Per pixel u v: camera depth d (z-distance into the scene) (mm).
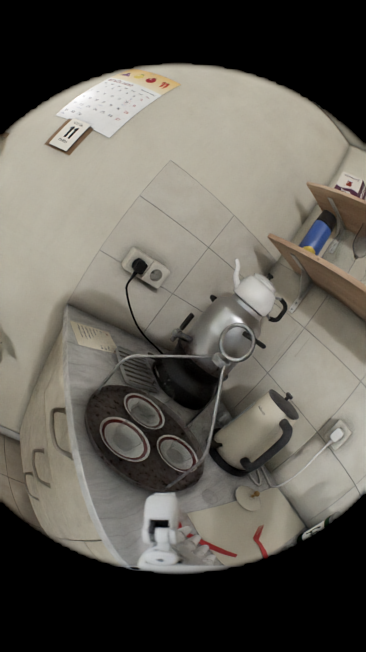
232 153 672
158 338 958
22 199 521
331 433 512
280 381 767
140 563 60
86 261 709
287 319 842
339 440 480
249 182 752
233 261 902
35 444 636
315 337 730
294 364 753
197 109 540
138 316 877
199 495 405
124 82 382
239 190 758
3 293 636
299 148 716
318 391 646
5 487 578
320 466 510
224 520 350
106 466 350
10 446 876
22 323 715
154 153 602
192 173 677
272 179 770
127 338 850
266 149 691
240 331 658
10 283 633
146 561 59
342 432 466
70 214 615
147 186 656
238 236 855
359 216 572
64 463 419
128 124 516
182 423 601
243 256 907
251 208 811
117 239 712
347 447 473
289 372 755
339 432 472
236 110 567
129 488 333
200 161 661
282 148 702
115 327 858
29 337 750
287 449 631
